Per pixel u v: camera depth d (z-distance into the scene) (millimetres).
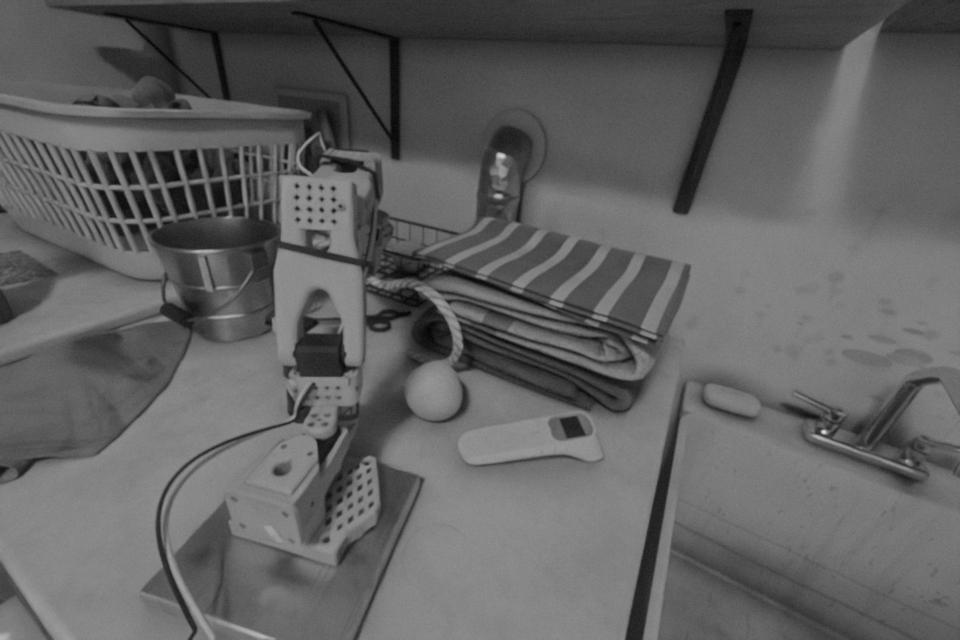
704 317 723
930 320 572
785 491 643
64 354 414
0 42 914
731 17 392
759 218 626
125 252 629
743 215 635
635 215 716
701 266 694
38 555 288
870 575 622
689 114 620
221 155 654
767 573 705
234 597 261
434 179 898
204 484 349
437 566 306
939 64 480
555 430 391
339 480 331
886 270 575
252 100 1094
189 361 495
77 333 540
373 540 302
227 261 476
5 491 328
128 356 476
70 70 1022
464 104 796
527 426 400
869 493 585
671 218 688
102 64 1069
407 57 818
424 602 283
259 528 263
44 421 380
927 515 559
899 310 584
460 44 755
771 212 616
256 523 261
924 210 533
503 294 478
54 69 998
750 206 626
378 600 282
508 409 470
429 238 970
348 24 701
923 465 586
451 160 859
